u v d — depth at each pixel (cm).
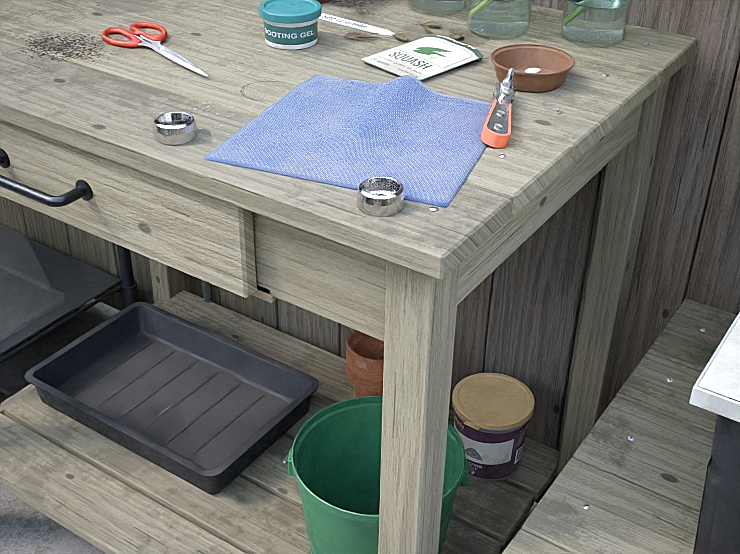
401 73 100.3
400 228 74.8
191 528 135.9
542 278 142.1
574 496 98.1
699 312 125.6
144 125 89.9
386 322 81.3
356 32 110.8
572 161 88.9
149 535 134.8
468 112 93.1
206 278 89.9
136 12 117.0
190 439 150.5
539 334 147.2
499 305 149.0
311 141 87.4
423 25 114.5
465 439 141.4
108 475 144.3
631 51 108.1
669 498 98.5
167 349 169.4
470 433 140.0
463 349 157.4
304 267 84.7
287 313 178.1
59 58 103.9
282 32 105.8
